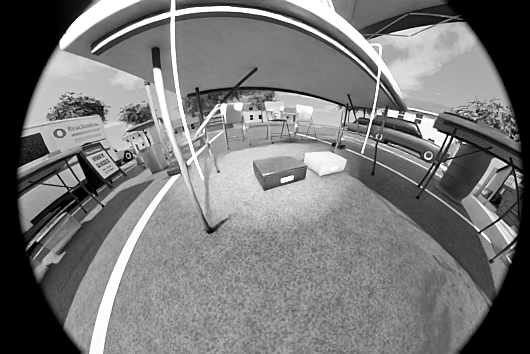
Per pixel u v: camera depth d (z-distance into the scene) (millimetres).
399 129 2731
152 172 969
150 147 814
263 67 332
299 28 98
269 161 731
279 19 78
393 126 2962
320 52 192
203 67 245
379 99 420
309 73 367
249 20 85
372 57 127
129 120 7917
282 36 142
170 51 102
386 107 466
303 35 130
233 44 162
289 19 78
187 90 406
